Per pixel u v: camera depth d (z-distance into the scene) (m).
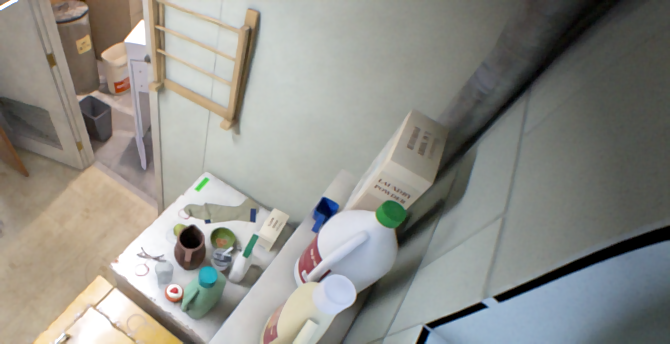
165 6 1.056
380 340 0.506
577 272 0.224
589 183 0.243
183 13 1.036
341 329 0.685
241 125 1.269
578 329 0.254
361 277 0.553
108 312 1.244
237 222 1.428
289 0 0.794
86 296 1.270
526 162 0.382
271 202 1.500
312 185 1.257
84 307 1.251
